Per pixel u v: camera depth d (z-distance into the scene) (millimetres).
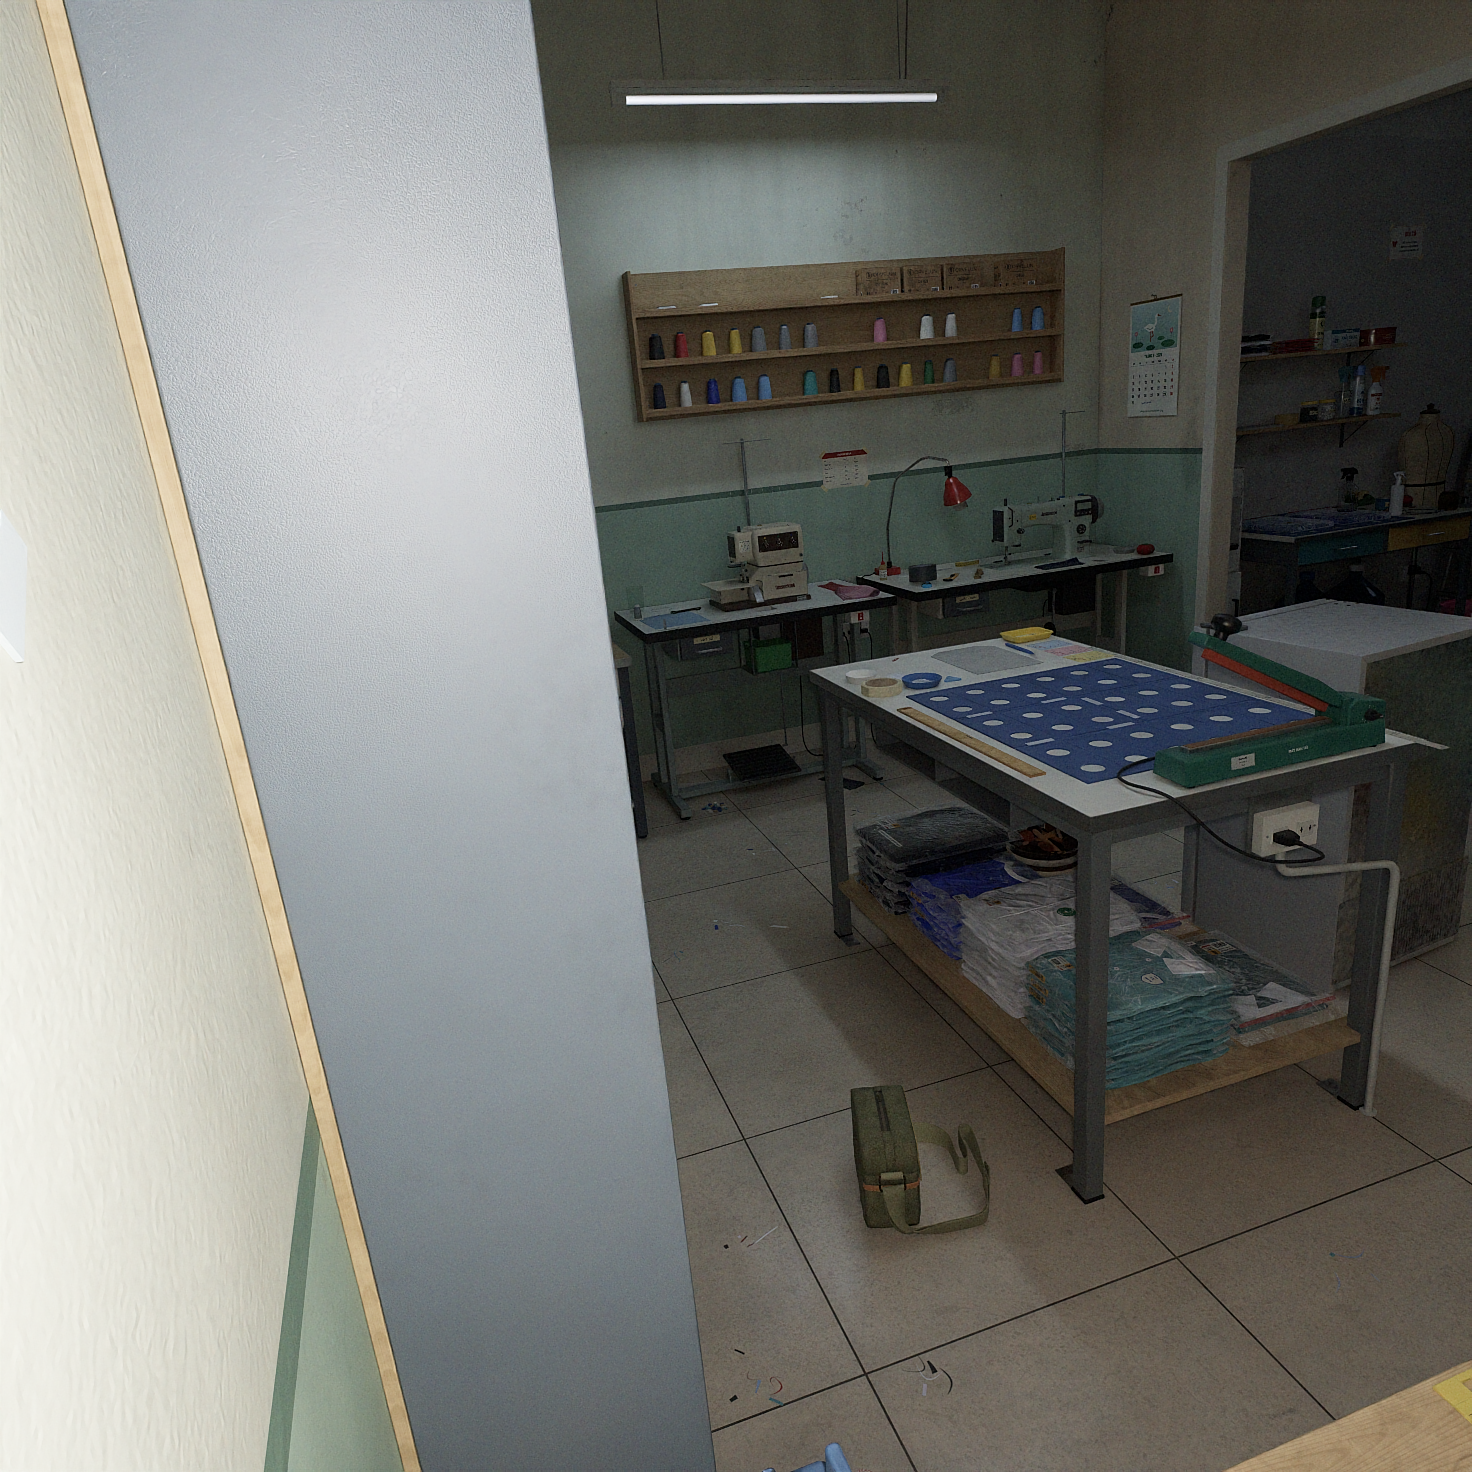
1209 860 2707
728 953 2928
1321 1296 1677
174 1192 276
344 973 477
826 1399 1584
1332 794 2334
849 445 4299
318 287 402
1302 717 2017
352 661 442
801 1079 2346
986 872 2588
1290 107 3433
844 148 3979
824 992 2686
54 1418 189
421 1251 528
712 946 2975
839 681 2619
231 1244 319
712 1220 1959
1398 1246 1757
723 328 4006
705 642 3740
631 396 3975
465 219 412
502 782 477
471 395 429
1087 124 4254
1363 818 2341
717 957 2912
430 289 414
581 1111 536
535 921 500
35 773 234
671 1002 2708
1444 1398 705
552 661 469
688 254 3903
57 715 254
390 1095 500
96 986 247
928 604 4113
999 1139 2099
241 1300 319
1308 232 4712
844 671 2712
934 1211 1929
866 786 4103
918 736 2199
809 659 4303
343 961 476
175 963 314
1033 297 4370
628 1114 545
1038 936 2152
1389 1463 669
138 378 392
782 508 4280
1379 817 1907
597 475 4013
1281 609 2692
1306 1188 1899
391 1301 531
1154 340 4202
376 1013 487
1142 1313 1678
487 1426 570
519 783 480
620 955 519
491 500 443
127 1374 224
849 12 3855
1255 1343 1608
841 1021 2553
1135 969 2018
